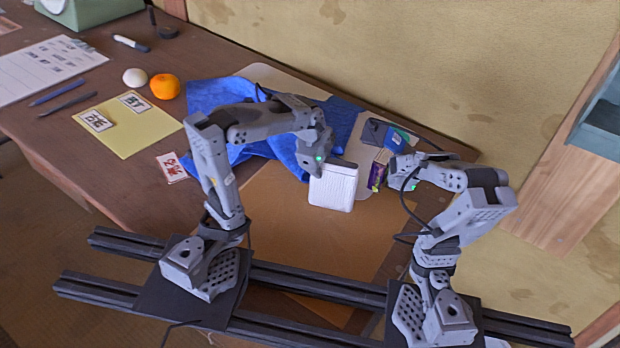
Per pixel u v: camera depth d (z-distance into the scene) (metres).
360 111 0.969
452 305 0.507
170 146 0.846
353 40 0.945
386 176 0.778
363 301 0.594
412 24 0.837
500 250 1.026
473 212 0.405
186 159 0.802
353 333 0.585
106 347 1.246
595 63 0.682
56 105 0.922
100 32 1.177
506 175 0.426
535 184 0.845
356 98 1.012
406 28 0.850
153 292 0.573
